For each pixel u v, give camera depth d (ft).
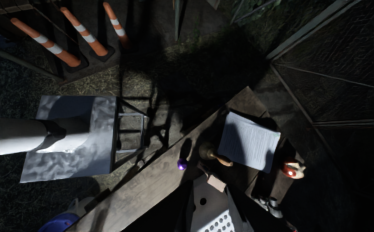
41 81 3.180
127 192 0.956
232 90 4.759
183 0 5.437
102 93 3.517
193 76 4.470
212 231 0.674
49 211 2.555
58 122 1.068
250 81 5.143
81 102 1.419
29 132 0.791
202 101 4.289
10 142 0.692
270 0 4.203
